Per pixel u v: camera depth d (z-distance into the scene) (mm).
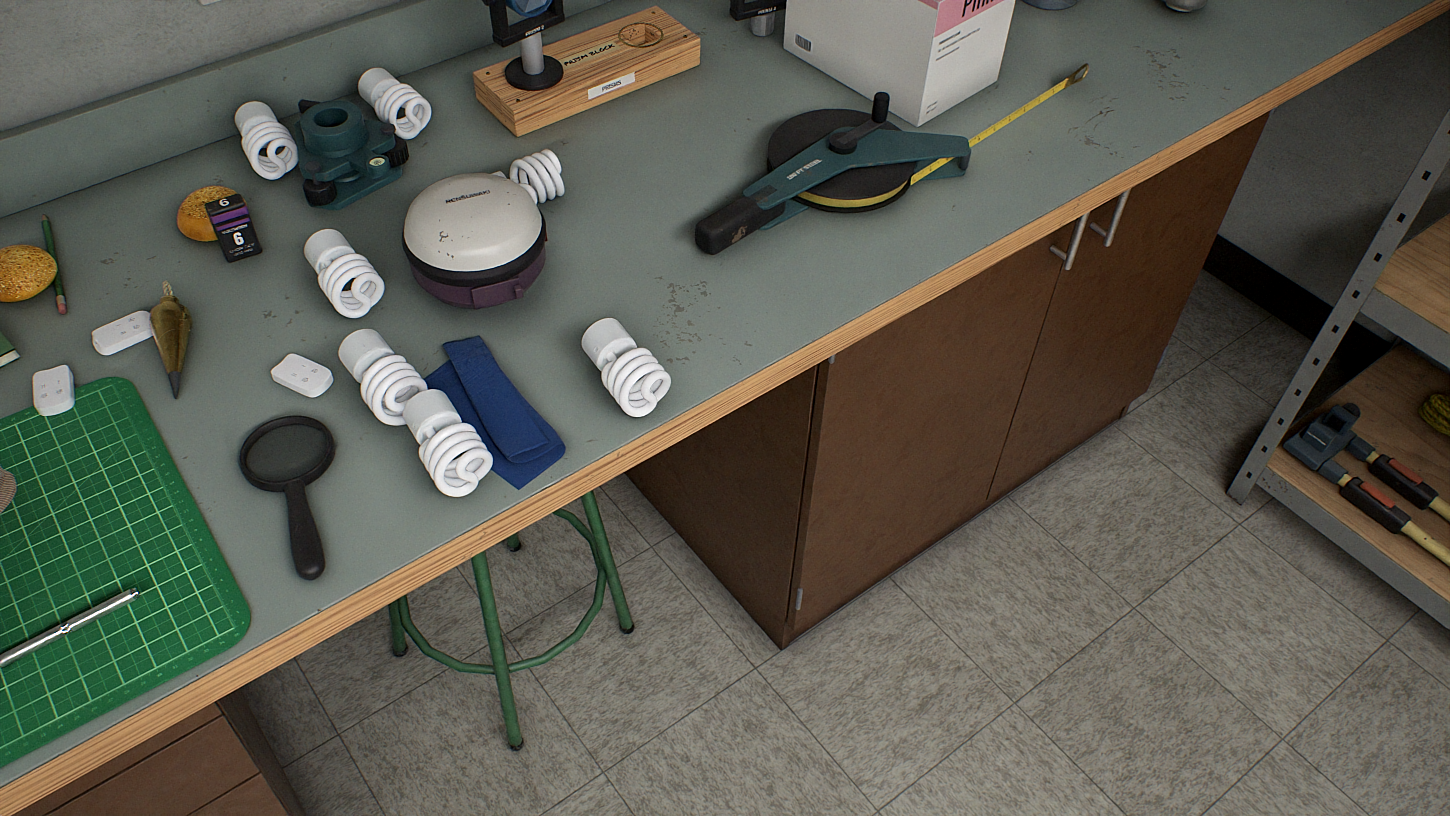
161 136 1348
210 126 1377
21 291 1187
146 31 1284
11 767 873
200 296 1217
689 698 1901
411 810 1768
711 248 1262
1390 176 2189
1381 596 2061
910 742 1858
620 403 1092
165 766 1098
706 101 1473
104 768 1046
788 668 1941
